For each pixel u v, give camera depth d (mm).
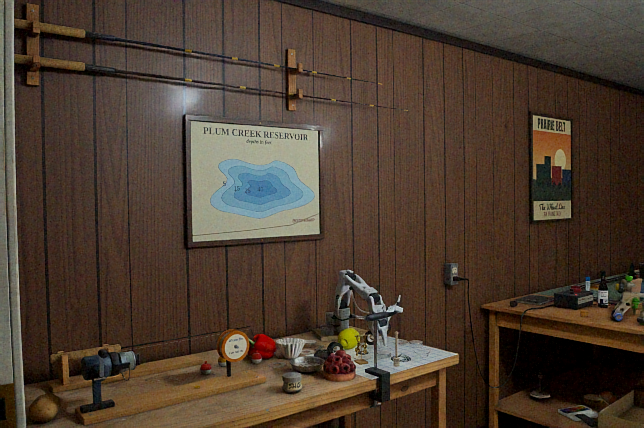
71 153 1684
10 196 669
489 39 2838
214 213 1982
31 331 1619
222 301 2013
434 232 2722
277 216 2148
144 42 1770
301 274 2230
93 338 1732
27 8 1581
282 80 2161
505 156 3085
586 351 3714
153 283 1852
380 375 1637
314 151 2254
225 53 2006
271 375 1676
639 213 4212
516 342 3182
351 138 2383
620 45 2937
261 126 2098
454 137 2808
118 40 1720
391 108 2468
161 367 1713
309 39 2238
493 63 3008
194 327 1946
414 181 2629
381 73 2488
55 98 1652
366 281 2448
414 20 2526
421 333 2676
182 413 1376
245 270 2071
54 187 1656
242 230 2054
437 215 2734
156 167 1854
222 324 2014
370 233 2459
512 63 3120
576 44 2926
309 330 2259
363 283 2021
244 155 2054
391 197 2536
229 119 2003
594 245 3755
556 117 3392
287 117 2178
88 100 1713
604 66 3425
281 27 2154
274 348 1842
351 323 2398
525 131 3207
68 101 1676
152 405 1398
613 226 3933
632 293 2456
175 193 1897
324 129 2292
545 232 3357
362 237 2430
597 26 2607
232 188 2025
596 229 3770
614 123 3926
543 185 3324
